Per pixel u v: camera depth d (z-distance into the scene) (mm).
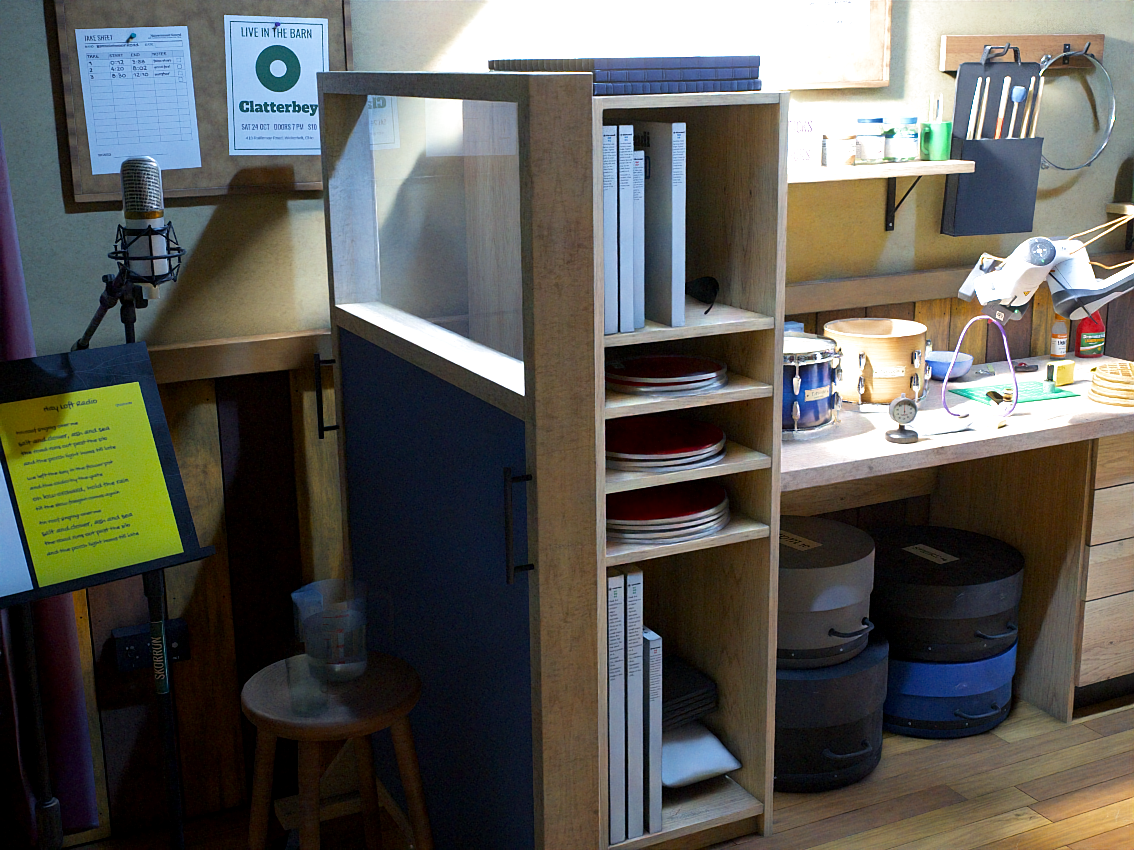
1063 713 3664
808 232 3664
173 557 2061
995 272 3194
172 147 2904
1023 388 3693
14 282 2690
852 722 3315
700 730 3213
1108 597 3595
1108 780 3373
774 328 2864
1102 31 3954
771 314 2868
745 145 2876
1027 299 3183
